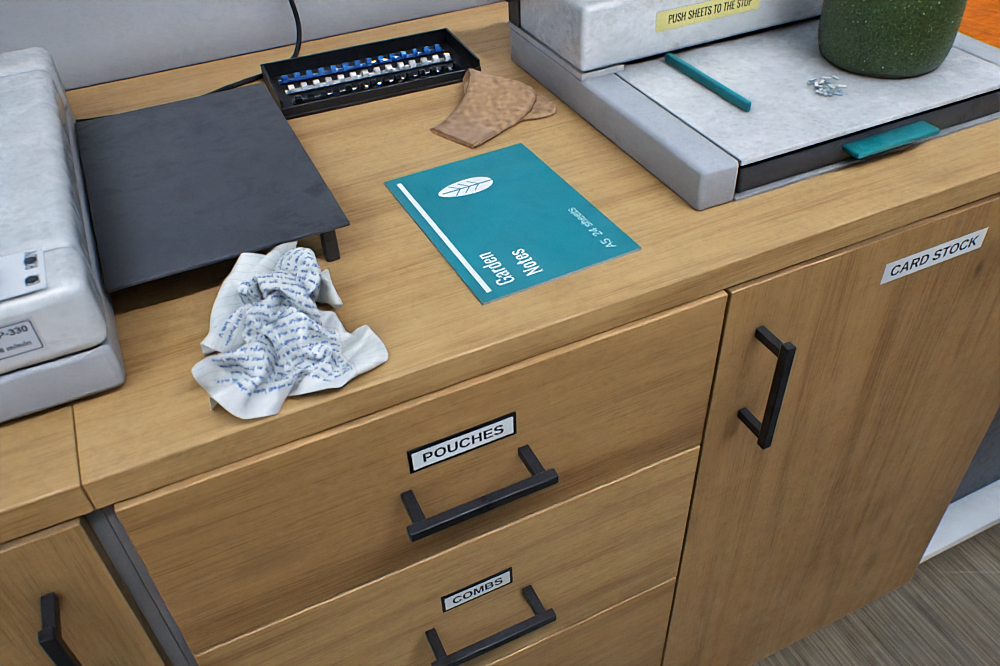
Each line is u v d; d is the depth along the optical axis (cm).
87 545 55.6
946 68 84.4
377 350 60.5
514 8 94.3
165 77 99.9
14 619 56.7
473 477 69.4
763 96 81.1
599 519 82.0
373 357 59.6
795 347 71.3
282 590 67.2
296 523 63.3
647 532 87.8
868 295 79.3
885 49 80.4
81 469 54.0
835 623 140.6
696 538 93.5
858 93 80.9
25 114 71.3
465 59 98.9
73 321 53.8
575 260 68.7
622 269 67.9
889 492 109.8
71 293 52.8
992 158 79.0
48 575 55.7
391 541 69.7
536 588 84.6
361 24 108.5
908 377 92.8
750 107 78.6
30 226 57.9
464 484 69.4
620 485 80.0
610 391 70.6
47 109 72.2
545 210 74.5
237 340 61.4
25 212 59.3
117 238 66.3
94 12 94.5
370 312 64.9
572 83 87.3
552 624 90.7
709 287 68.9
